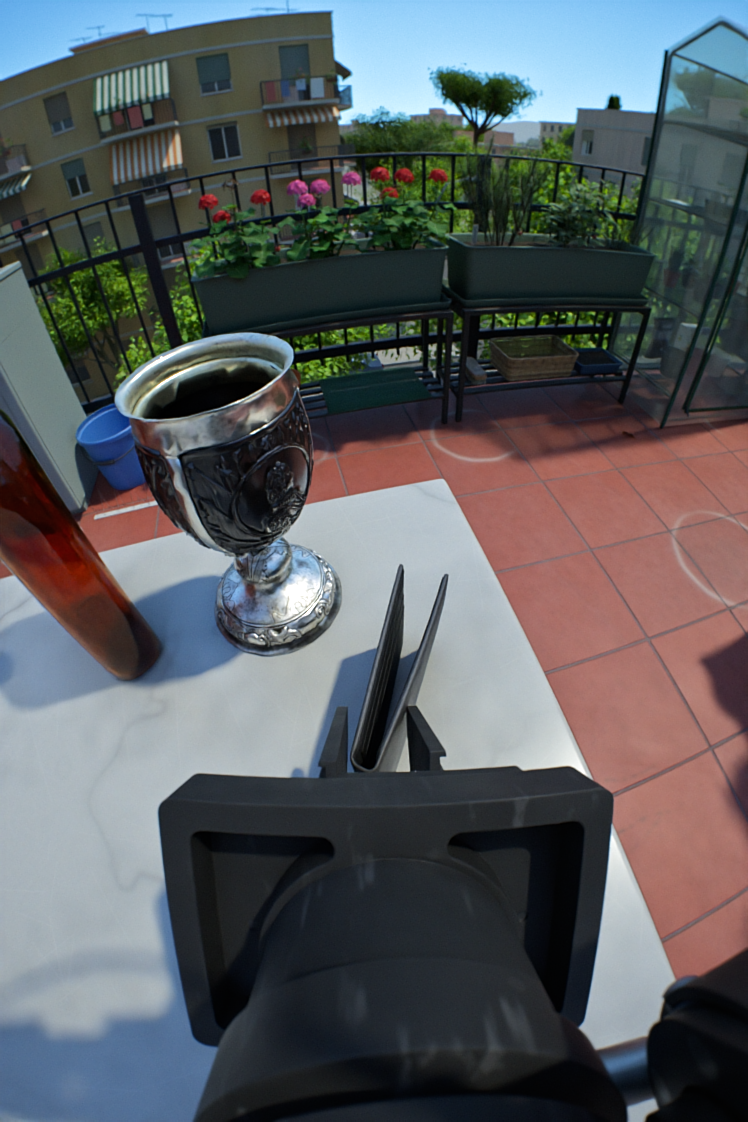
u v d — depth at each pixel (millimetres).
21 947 161
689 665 1065
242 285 1206
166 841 84
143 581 319
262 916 96
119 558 335
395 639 232
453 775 106
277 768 234
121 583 319
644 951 163
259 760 237
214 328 1291
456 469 1578
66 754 235
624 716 995
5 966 152
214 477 176
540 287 1428
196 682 267
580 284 1440
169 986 160
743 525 1383
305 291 1275
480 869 88
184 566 327
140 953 169
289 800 89
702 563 1281
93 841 203
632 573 1266
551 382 1728
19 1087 112
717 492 1494
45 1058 126
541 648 1125
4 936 163
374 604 301
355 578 315
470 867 87
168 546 341
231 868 97
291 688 264
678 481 1532
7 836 199
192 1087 129
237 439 170
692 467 1587
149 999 155
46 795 217
